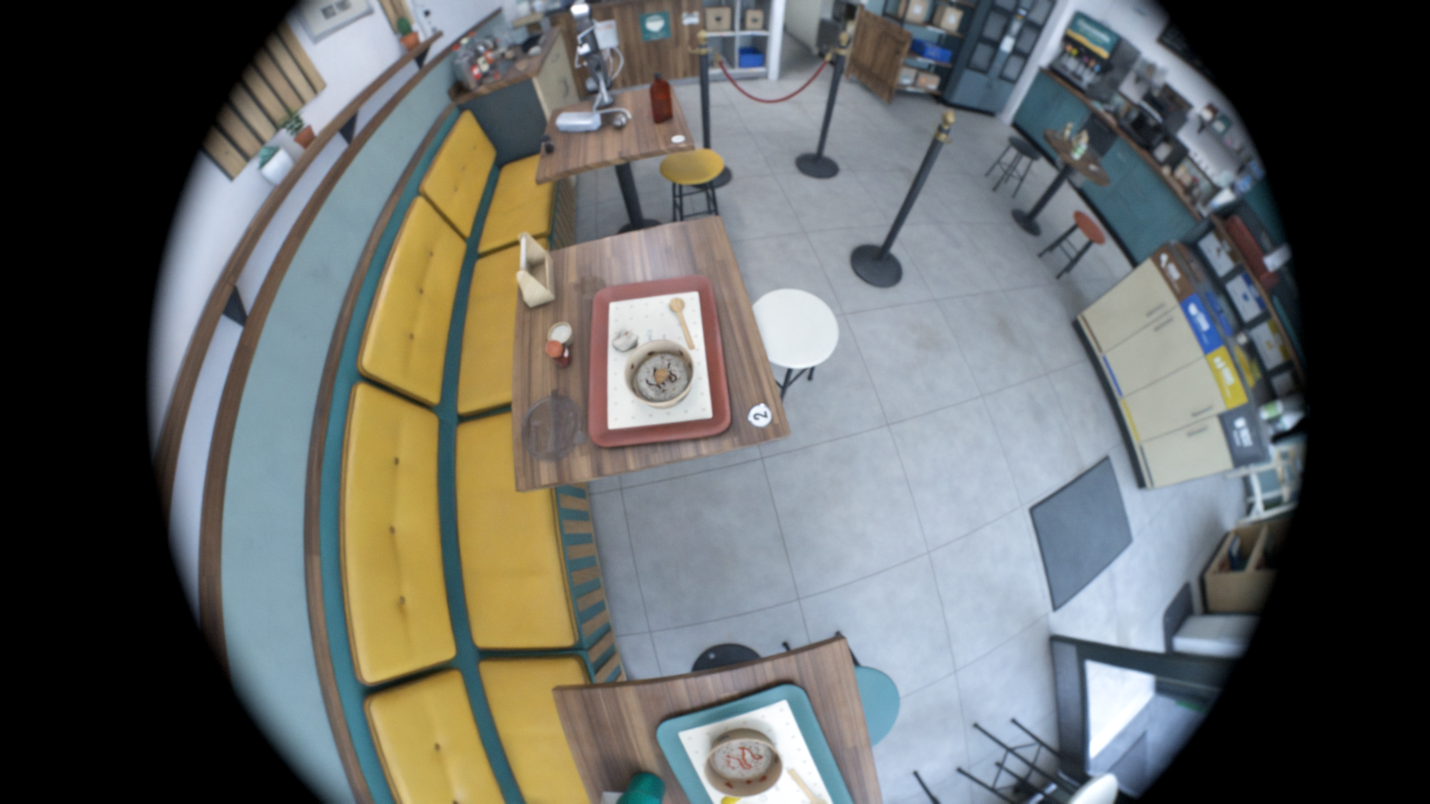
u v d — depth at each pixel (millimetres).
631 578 1271
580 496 1234
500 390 1074
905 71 2547
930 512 1363
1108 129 1743
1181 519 1217
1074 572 1194
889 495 1396
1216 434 790
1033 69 2155
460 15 1057
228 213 261
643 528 1347
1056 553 1242
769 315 1191
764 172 2161
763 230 1938
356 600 461
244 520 290
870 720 714
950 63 2464
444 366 1018
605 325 830
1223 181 948
